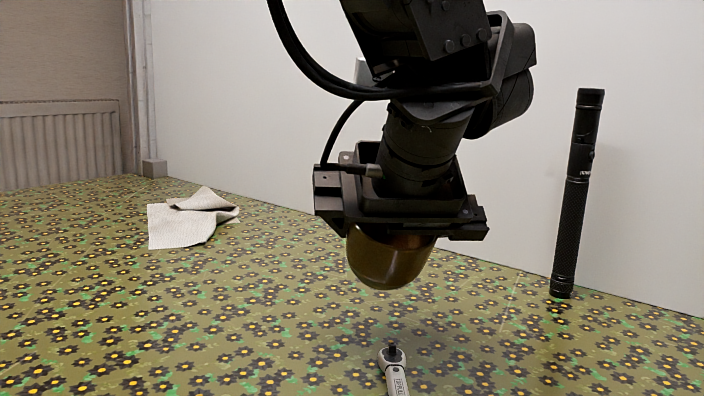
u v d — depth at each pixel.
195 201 0.893
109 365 0.459
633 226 0.631
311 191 0.927
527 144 0.690
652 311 0.617
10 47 1.748
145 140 1.154
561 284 0.634
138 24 1.094
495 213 0.732
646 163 0.612
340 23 0.832
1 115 1.674
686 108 0.580
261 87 0.957
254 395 0.428
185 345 0.496
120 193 1.013
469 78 0.382
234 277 0.654
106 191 1.022
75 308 0.556
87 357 0.469
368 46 0.396
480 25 0.356
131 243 0.752
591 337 0.549
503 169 0.714
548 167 0.679
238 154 1.024
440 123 0.357
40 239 0.750
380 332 0.538
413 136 0.371
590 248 0.664
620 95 0.616
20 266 0.655
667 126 0.593
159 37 1.109
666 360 0.512
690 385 0.472
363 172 0.417
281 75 0.924
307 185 0.931
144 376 0.446
